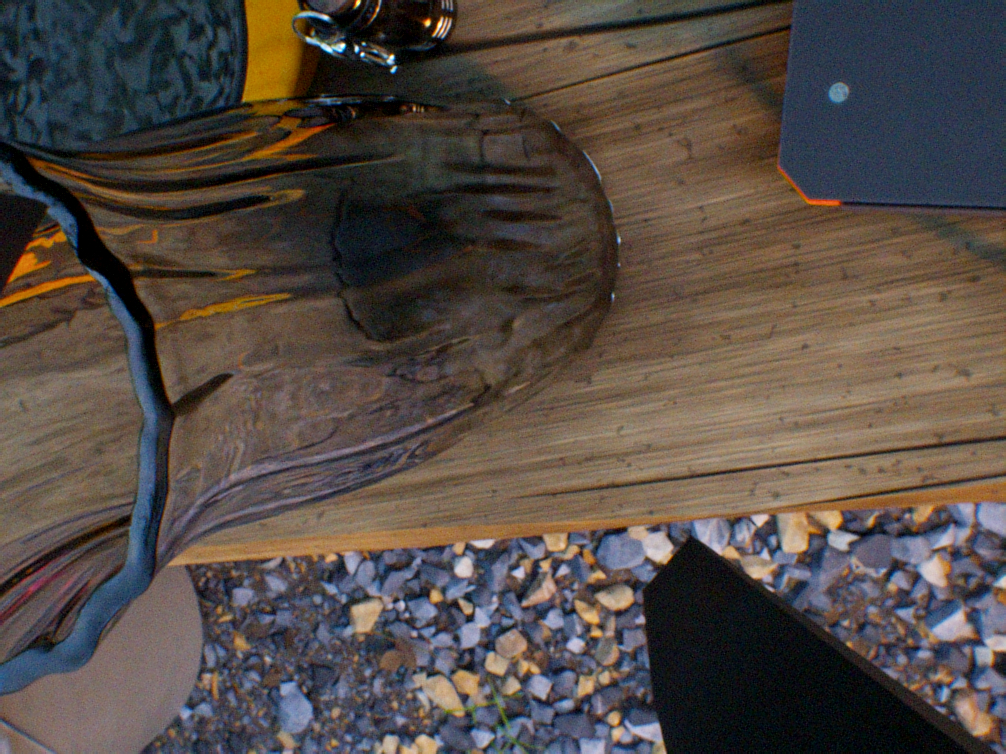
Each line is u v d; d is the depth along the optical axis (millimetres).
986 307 299
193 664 1162
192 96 319
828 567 992
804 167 275
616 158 318
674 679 145
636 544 1031
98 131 329
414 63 329
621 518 335
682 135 312
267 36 300
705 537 1011
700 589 148
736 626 140
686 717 141
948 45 263
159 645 1098
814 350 313
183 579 1154
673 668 146
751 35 303
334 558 1129
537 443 338
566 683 1074
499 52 322
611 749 1077
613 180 319
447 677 1118
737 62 305
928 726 116
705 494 327
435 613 1102
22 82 342
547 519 342
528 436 339
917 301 304
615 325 326
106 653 1027
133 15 332
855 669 125
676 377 324
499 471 343
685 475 328
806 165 274
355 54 288
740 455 323
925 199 267
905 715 118
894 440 311
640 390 327
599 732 1080
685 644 146
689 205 315
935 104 265
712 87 308
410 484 352
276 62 301
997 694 980
